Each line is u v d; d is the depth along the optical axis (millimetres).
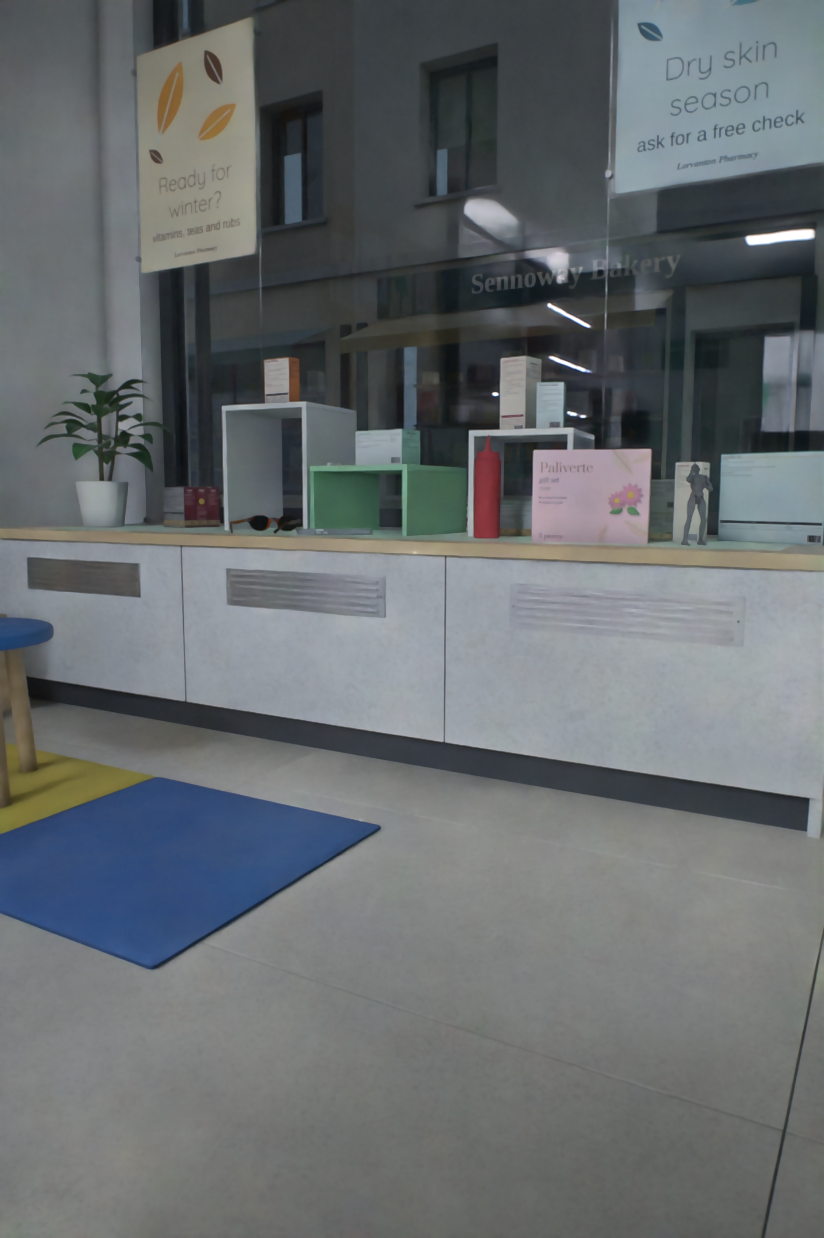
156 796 1525
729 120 1716
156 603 1988
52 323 2540
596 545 1515
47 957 1005
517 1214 643
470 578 1593
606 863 1276
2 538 2218
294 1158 699
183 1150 706
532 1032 869
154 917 1084
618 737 1490
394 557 1667
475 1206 651
